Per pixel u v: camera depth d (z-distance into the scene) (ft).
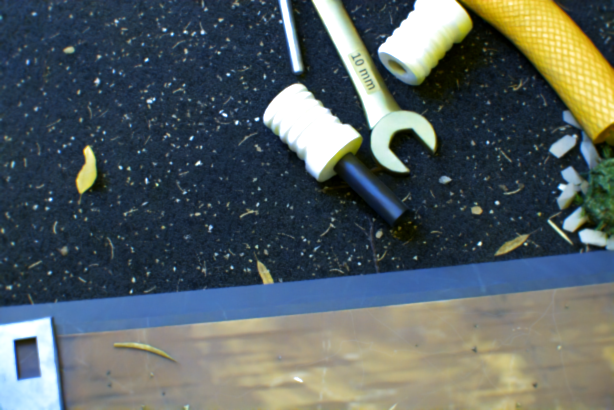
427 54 1.426
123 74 1.491
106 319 1.362
